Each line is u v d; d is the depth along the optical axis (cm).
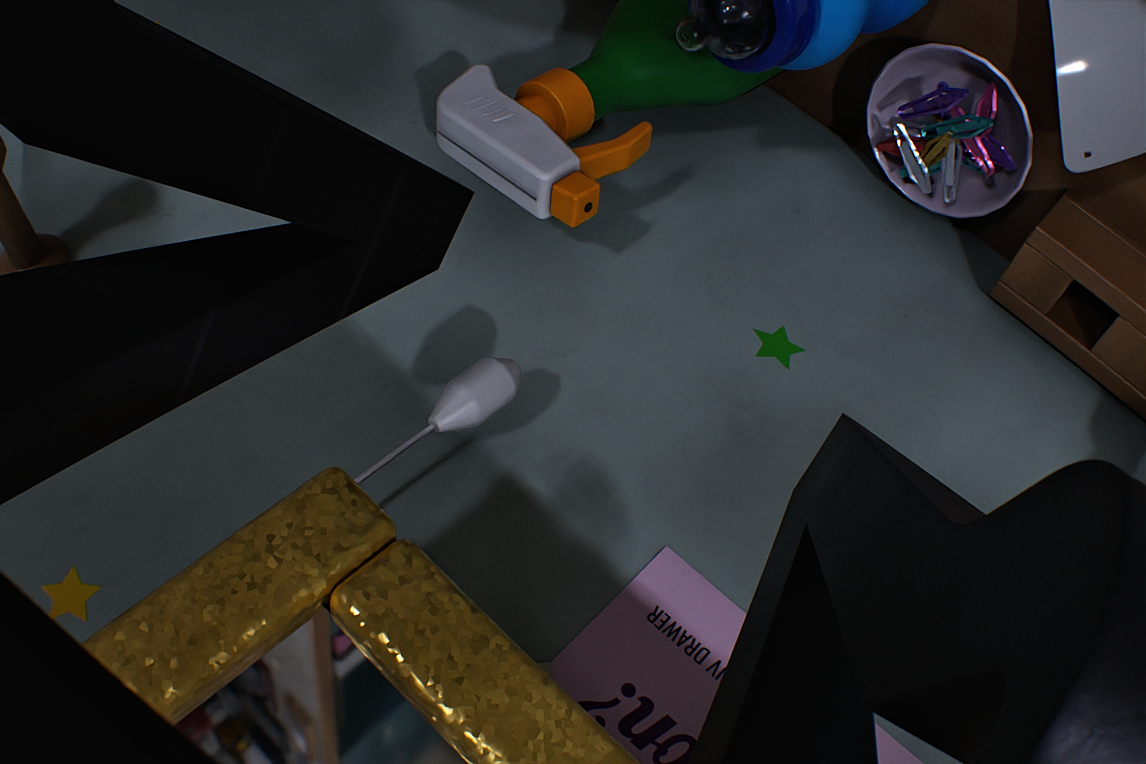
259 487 36.2
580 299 44.6
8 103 5.7
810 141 54.8
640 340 43.8
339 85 50.5
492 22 56.2
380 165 9.6
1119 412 46.8
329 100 49.7
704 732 8.0
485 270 44.6
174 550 34.1
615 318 44.3
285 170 8.4
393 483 37.4
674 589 36.8
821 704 7.5
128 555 33.6
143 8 52.0
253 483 36.3
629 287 45.6
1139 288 44.0
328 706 23.2
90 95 6.2
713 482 40.0
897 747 34.4
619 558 37.2
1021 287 47.4
